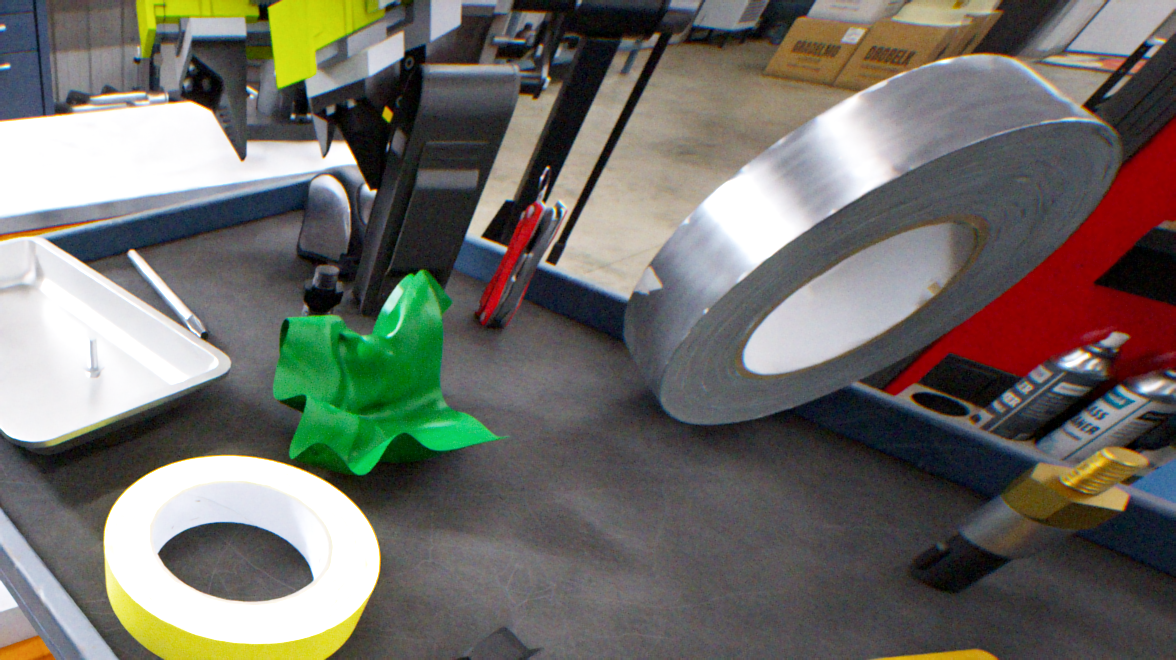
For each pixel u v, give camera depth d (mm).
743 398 336
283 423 352
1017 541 247
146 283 469
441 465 328
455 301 452
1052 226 255
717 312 283
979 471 313
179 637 231
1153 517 278
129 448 337
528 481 320
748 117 4190
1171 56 722
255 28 401
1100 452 229
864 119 244
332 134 418
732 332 294
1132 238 792
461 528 297
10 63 2702
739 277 269
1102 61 5411
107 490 314
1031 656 250
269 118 740
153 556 250
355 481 320
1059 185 240
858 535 295
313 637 226
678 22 1137
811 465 330
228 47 388
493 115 346
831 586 274
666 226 2919
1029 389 863
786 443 342
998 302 896
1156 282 788
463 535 294
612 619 262
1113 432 821
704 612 264
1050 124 220
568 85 1237
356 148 376
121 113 811
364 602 236
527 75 1136
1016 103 225
